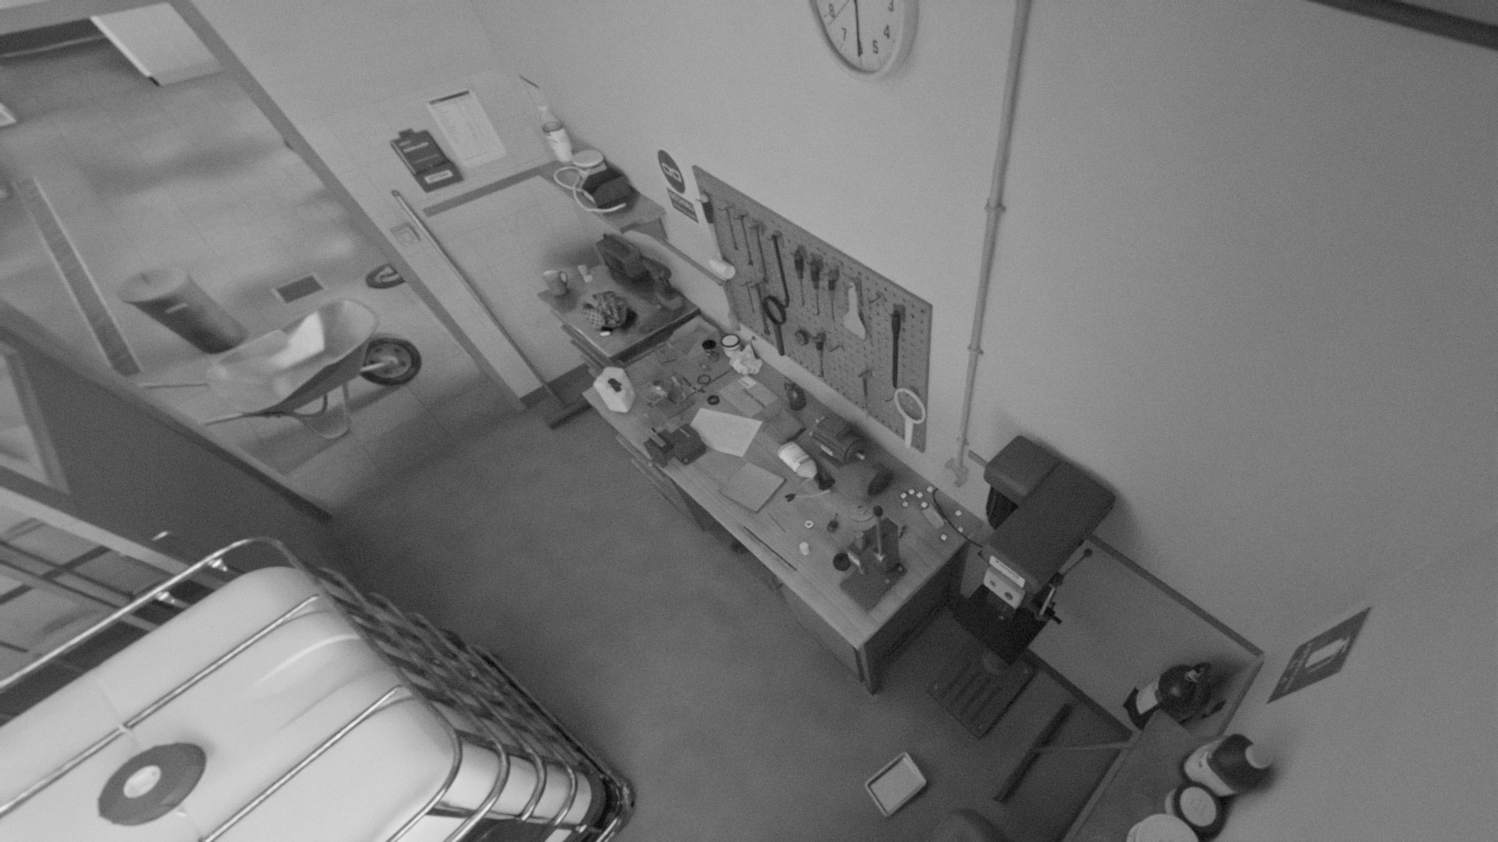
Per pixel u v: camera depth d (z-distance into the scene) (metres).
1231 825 1.109
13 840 1.402
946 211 1.408
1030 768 2.616
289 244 4.607
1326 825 0.840
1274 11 0.788
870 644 2.194
